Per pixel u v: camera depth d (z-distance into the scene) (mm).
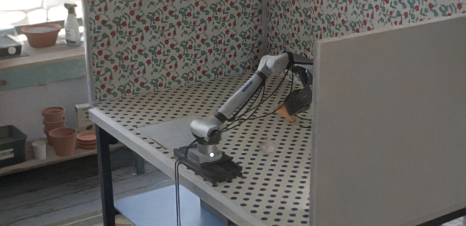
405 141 2266
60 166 4565
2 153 4037
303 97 3037
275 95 3526
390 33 2095
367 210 2267
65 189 4272
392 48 2118
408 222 2401
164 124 3177
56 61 3939
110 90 3455
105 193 3545
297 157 2860
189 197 3668
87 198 4166
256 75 2781
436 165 2381
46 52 4040
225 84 3681
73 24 4096
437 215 2472
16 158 4098
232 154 2889
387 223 2337
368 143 2181
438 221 2502
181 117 3263
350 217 2236
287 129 3127
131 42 3439
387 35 2092
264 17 3777
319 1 3425
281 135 3066
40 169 4526
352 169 2178
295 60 2846
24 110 4489
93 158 4674
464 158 2449
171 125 3166
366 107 2132
